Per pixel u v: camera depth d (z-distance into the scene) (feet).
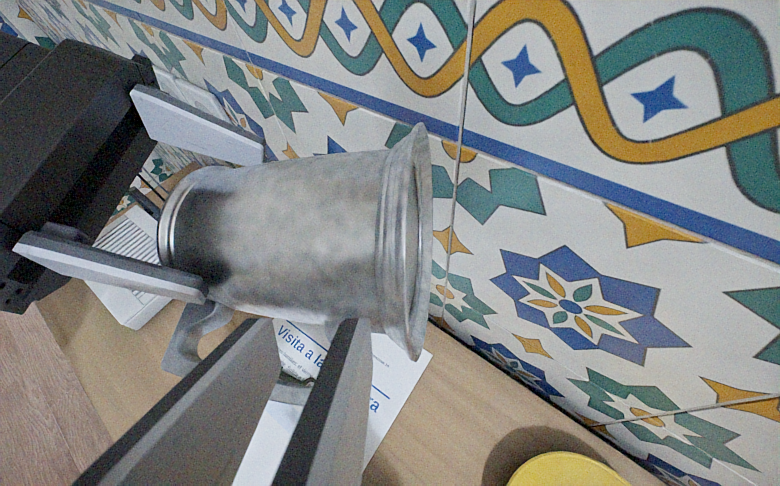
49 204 0.402
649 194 0.437
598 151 0.439
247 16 0.724
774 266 0.405
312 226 0.410
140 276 0.410
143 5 1.034
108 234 1.710
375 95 0.642
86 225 0.482
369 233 0.389
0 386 4.224
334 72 0.671
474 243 0.796
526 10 0.375
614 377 0.827
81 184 0.474
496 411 1.143
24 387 4.178
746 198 0.369
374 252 0.388
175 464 0.181
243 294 0.475
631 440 1.036
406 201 0.347
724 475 0.829
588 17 0.344
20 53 0.414
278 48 0.736
